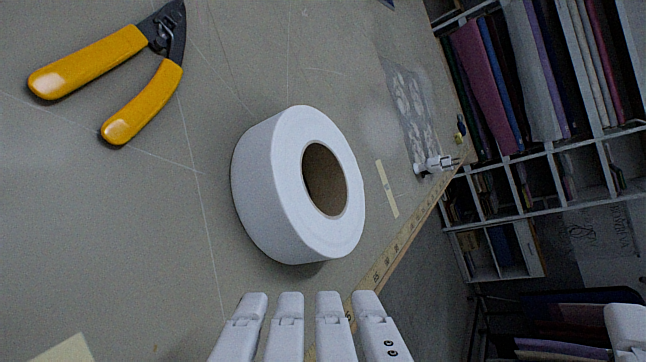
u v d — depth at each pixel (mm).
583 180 3625
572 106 3502
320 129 348
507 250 3866
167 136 260
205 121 295
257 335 143
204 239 264
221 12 349
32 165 187
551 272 4024
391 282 2553
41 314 174
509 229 4109
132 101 234
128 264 214
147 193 236
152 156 246
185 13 300
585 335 3105
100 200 210
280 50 423
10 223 173
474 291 4521
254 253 303
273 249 303
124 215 220
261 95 369
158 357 215
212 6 340
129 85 245
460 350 3455
